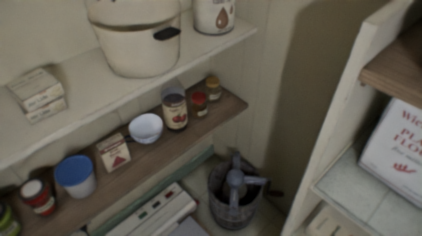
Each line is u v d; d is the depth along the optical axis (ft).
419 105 1.162
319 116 2.928
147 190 4.351
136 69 2.150
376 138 1.785
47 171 2.854
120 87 2.168
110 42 2.001
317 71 2.683
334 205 1.842
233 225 3.946
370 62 1.296
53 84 1.865
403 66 1.272
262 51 3.079
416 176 1.686
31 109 1.819
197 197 4.453
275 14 2.724
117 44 1.991
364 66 1.277
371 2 2.060
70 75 2.279
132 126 3.076
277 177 4.026
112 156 2.731
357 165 2.008
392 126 1.659
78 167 2.554
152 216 4.012
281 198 4.213
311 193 2.146
